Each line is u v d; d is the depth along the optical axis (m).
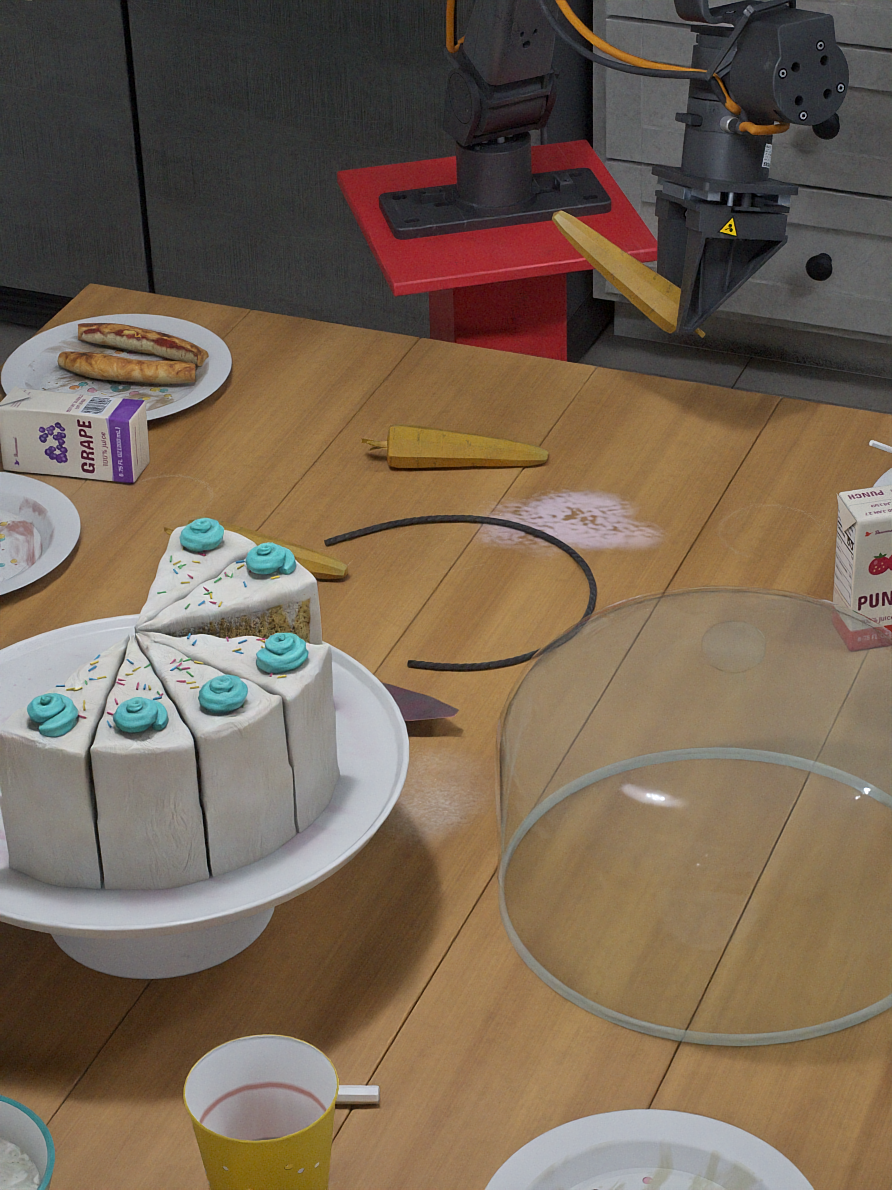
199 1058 1.553
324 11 3.385
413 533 2.005
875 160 3.430
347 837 1.548
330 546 1.994
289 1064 1.433
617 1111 1.487
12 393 2.084
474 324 2.404
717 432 2.112
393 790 1.577
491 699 1.831
